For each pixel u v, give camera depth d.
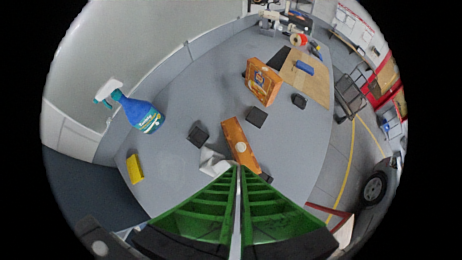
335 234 0.140
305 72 0.447
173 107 0.426
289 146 0.331
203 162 0.334
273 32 0.565
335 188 0.864
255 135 0.356
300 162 0.306
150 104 0.314
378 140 0.841
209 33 0.481
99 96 0.153
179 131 0.384
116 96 0.196
